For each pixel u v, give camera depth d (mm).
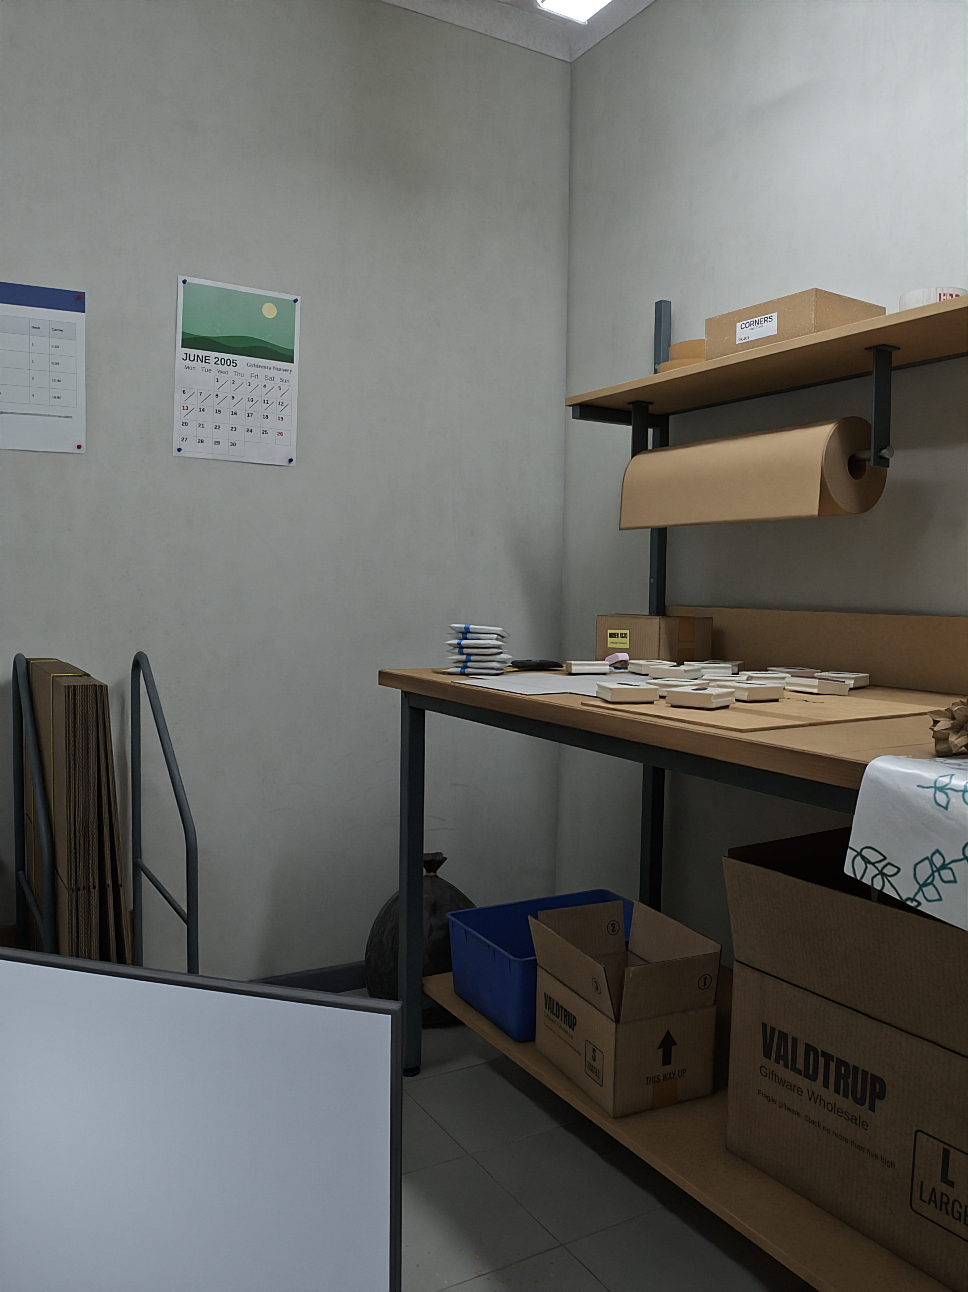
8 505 2163
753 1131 1476
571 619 2871
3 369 2138
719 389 2110
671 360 2209
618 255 2663
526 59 2762
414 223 2617
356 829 2621
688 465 2022
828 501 1753
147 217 2277
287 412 2469
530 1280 1505
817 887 1333
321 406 2515
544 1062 1811
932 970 1203
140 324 2283
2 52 2101
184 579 2365
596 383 2755
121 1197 1152
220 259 2367
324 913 2587
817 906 1340
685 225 2434
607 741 1523
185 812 1878
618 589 2682
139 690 2275
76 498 2234
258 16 2378
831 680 1711
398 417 2623
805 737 1231
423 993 2168
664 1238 1611
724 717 1379
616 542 2688
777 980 1437
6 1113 1187
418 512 2666
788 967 1413
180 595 2362
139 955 2299
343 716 2587
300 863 2547
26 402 2166
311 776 2551
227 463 2403
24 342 2158
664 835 2530
